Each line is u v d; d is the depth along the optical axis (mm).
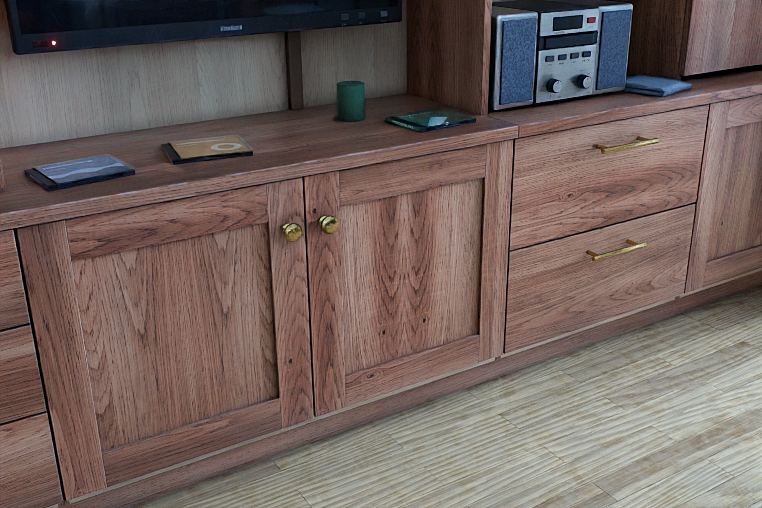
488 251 1789
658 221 2055
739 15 2097
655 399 1905
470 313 1830
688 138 2017
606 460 1696
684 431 1787
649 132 1938
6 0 1422
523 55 1783
